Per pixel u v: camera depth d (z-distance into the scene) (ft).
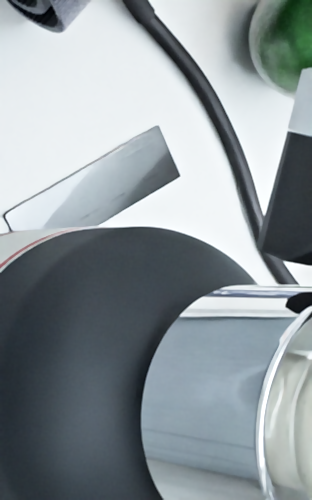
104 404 0.347
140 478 0.350
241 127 1.793
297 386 0.301
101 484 0.350
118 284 0.359
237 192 1.808
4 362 0.358
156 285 0.362
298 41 1.613
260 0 1.705
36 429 0.350
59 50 1.650
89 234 0.385
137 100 1.713
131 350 0.350
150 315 0.356
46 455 0.350
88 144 1.691
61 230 0.406
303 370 0.302
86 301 0.356
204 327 0.326
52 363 0.350
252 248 1.836
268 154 1.821
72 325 0.353
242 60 1.776
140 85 1.711
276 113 1.816
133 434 0.345
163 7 1.707
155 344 0.349
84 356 0.349
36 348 0.353
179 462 0.320
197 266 0.373
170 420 0.321
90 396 0.348
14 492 0.360
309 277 1.890
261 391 0.296
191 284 0.367
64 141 1.675
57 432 0.348
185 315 0.338
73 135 1.679
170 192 1.759
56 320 0.354
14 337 0.358
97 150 1.698
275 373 0.297
